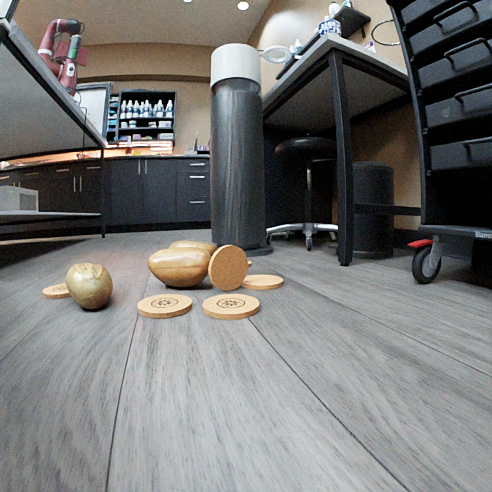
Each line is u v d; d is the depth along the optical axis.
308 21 1.534
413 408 0.157
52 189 2.322
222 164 0.955
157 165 2.689
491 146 0.313
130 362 0.250
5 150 1.467
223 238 0.998
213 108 0.957
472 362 0.192
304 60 0.751
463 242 0.767
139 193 2.667
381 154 1.167
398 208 0.797
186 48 2.929
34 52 0.565
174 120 2.936
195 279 0.526
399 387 0.189
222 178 0.963
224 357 0.272
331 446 0.137
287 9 1.789
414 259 0.498
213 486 0.109
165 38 2.710
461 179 0.508
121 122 2.790
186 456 0.133
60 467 0.098
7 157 1.641
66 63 1.097
